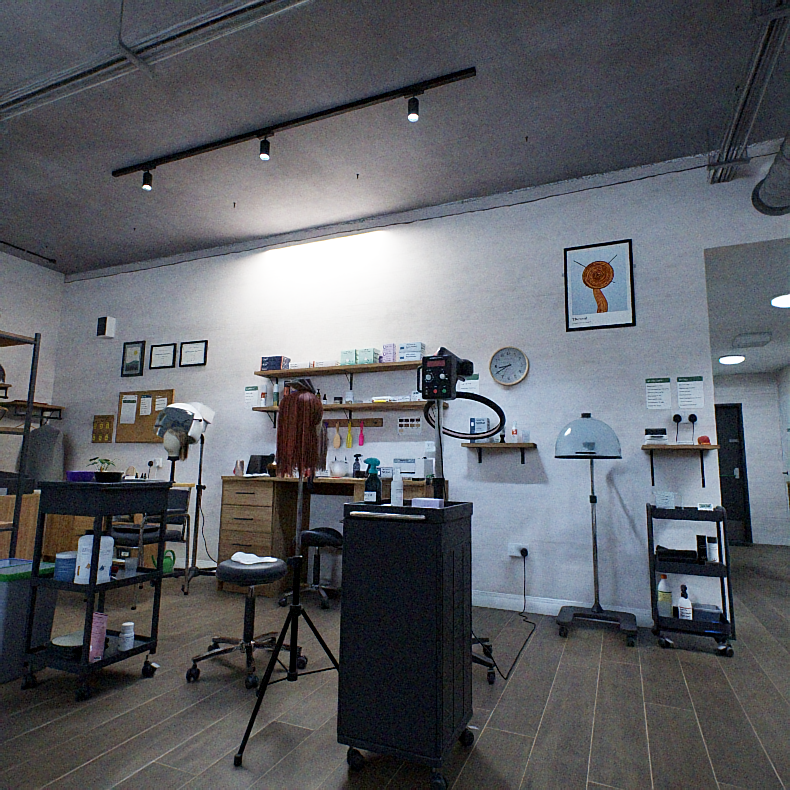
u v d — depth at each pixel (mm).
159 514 3815
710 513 2990
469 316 4170
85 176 4106
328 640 3013
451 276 4278
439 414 2834
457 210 4367
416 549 1708
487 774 1725
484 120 3359
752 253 3637
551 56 2837
